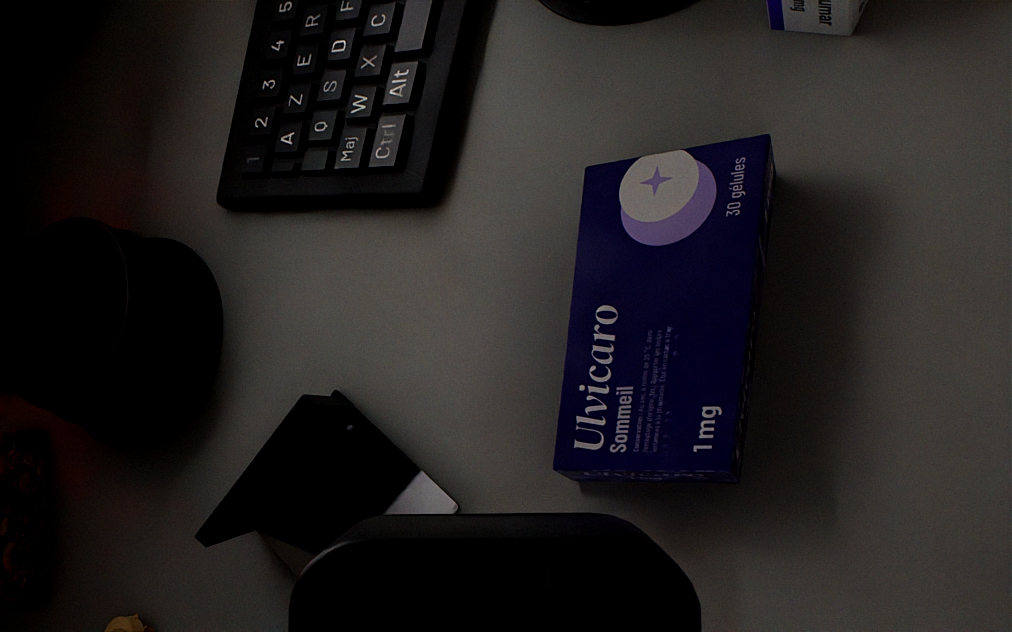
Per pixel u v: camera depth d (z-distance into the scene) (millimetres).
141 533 504
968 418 280
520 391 372
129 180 510
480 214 382
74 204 538
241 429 461
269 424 450
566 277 360
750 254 292
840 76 301
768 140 289
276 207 442
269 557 450
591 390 324
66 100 543
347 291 422
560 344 361
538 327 367
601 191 322
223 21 468
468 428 386
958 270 281
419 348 400
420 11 381
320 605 108
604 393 322
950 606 283
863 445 298
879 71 294
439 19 380
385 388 410
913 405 289
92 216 529
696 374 303
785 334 312
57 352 524
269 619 450
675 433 307
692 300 303
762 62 315
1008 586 274
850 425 300
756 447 318
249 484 376
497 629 101
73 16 528
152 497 499
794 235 310
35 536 540
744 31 319
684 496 333
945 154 283
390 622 107
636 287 315
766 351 316
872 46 295
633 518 344
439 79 381
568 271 359
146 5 502
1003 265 274
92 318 528
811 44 306
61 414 491
